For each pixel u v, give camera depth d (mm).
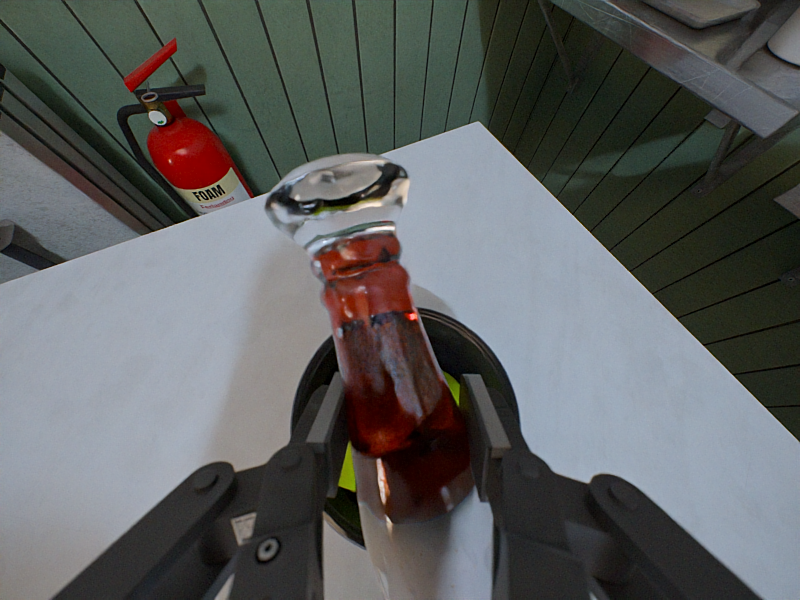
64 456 255
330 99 723
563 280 334
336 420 85
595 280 335
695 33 376
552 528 55
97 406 273
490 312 316
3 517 235
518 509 58
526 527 55
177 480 247
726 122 382
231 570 67
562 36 850
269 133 729
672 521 56
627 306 320
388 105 801
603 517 59
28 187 452
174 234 362
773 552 227
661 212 805
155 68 466
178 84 575
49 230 519
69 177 453
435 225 369
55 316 313
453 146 436
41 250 542
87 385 281
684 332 307
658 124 736
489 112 975
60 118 499
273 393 278
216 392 279
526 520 56
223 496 63
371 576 220
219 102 629
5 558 224
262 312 316
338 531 172
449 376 235
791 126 334
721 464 253
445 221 372
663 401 276
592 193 972
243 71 602
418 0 626
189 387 281
